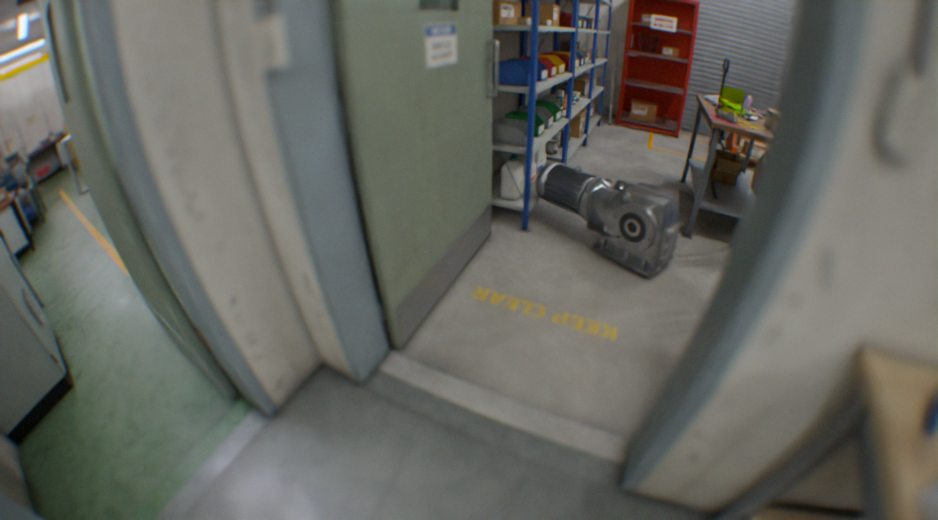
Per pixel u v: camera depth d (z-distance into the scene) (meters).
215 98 0.834
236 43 0.757
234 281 1.071
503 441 1.292
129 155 0.651
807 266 0.486
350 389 1.473
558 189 2.328
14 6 1.785
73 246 2.530
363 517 1.045
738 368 0.657
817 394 0.587
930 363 0.397
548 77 2.351
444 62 1.366
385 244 1.333
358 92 0.987
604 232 2.180
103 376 1.370
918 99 0.240
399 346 1.621
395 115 1.184
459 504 1.098
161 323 1.604
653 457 0.933
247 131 0.929
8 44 2.901
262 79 0.790
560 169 2.366
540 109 2.649
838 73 0.317
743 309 0.582
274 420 1.324
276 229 1.135
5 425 0.803
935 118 0.247
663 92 4.751
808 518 0.699
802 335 0.548
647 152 3.894
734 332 0.615
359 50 0.932
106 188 0.783
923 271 0.355
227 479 1.089
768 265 0.519
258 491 1.073
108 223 1.141
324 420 1.345
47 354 1.105
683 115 4.755
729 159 2.735
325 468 1.180
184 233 0.866
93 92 2.040
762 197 0.579
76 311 1.759
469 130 1.748
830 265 0.462
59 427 1.048
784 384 0.619
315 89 0.896
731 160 2.730
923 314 0.380
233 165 0.963
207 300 0.981
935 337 0.375
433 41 1.251
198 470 1.093
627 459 1.190
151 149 0.707
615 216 2.056
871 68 0.284
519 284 2.028
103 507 0.836
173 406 1.311
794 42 0.437
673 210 1.903
